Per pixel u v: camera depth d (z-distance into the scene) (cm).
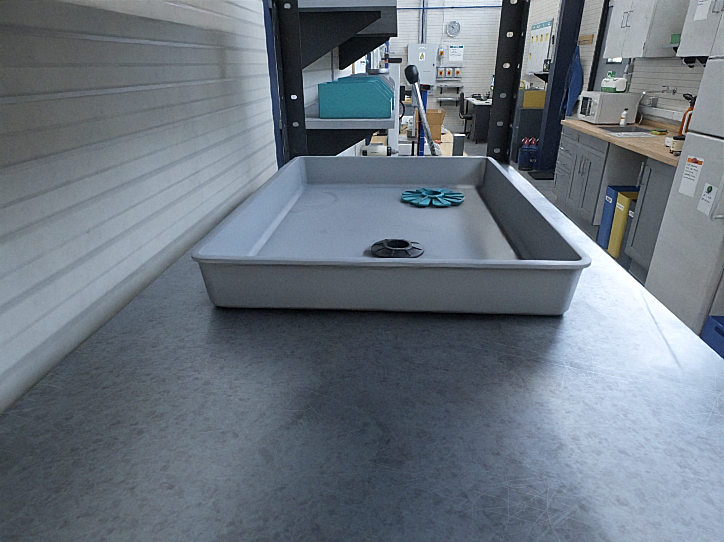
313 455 24.0
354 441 24.9
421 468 23.2
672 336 34.1
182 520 20.8
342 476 22.8
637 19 392.8
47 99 41.4
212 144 78.0
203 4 73.8
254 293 37.2
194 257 35.8
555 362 31.2
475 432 25.4
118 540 20.0
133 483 22.6
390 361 31.5
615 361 31.3
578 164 440.9
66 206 44.0
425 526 20.3
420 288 36.0
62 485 22.6
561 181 484.6
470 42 988.9
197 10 71.5
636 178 389.0
